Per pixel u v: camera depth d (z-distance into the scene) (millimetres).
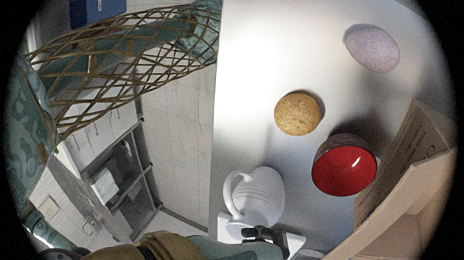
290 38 264
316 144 342
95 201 1389
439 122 165
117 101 521
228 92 354
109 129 1411
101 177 1350
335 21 223
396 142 258
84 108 1112
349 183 308
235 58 314
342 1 202
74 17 1022
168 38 843
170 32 822
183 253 98
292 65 286
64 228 1566
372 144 295
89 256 69
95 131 1268
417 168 100
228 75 335
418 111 200
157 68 1463
